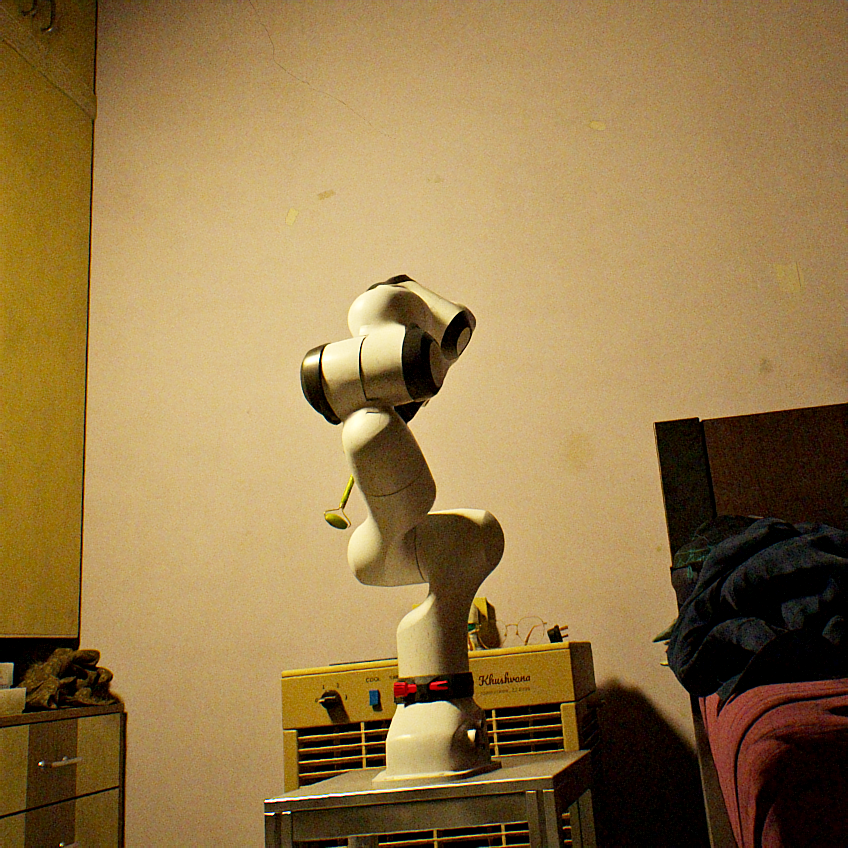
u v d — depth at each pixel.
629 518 2.824
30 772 2.376
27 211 2.910
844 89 3.109
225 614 2.873
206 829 2.720
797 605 1.113
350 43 3.345
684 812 2.605
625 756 2.657
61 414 2.943
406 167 3.197
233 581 2.896
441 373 1.758
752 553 1.202
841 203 3.009
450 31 3.316
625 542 2.807
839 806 0.762
